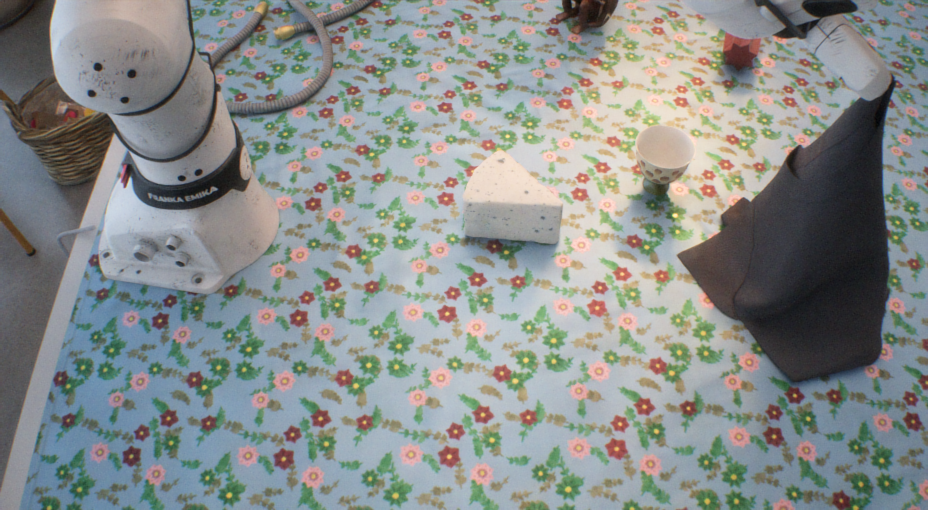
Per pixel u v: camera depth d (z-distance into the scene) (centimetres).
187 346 76.4
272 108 97.1
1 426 143.8
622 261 82.0
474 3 111.9
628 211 86.3
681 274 80.8
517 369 74.3
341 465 68.4
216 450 69.3
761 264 77.1
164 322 78.2
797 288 72.0
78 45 49.7
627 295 79.3
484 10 110.8
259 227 82.1
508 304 79.0
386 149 93.2
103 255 83.1
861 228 67.9
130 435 70.1
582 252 82.9
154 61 52.7
